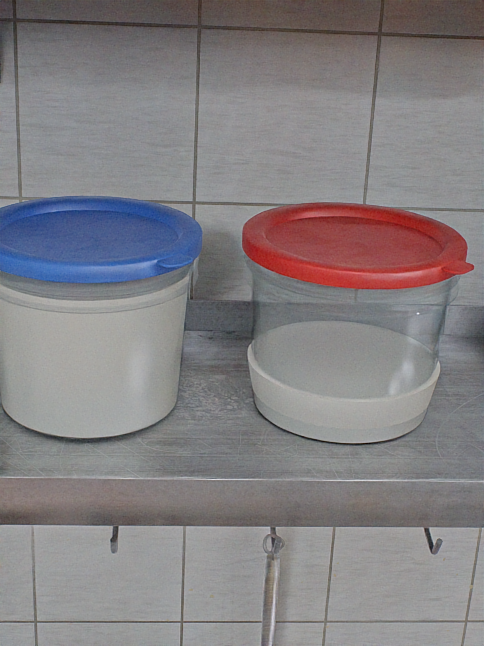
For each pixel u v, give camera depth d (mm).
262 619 1049
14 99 919
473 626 1166
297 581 1129
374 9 907
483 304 1019
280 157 952
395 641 1168
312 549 1115
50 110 924
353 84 931
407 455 807
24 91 917
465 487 778
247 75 923
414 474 782
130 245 801
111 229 833
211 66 918
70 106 924
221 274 992
